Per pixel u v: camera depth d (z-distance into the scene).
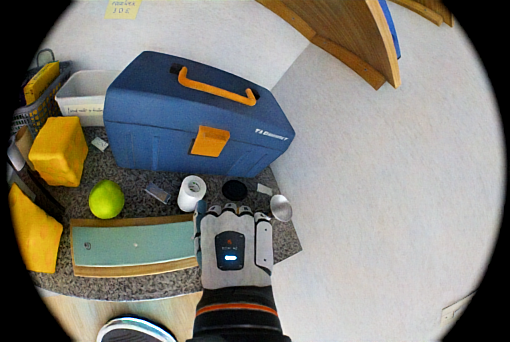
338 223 0.322
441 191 0.135
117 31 0.155
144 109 0.162
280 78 0.490
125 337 0.213
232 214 0.159
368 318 0.190
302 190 0.415
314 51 0.367
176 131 0.213
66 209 0.118
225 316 0.058
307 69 0.395
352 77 0.287
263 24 0.299
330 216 0.341
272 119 0.296
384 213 0.236
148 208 0.239
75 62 0.126
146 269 0.168
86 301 0.252
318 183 0.376
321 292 0.323
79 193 0.152
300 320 0.353
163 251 0.191
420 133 0.174
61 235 0.090
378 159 0.254
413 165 0.191
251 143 0.298
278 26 0.311
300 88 0.421
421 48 0.117
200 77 0.242
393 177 0.226
